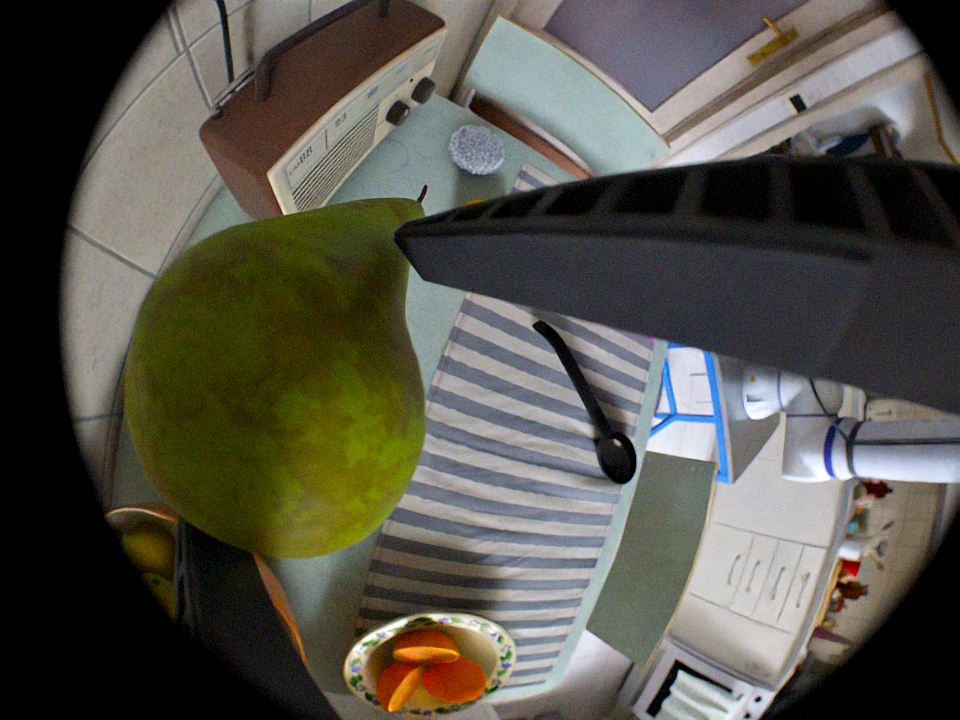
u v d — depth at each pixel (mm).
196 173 182
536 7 808
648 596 383
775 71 670
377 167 320
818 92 632
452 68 928
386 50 199
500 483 323
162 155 128
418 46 222
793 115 756
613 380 421
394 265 64
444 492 293
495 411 337
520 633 287
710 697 629
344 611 209
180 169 158
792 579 824
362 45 188
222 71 144
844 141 2455
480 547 296
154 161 122
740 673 675
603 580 358
